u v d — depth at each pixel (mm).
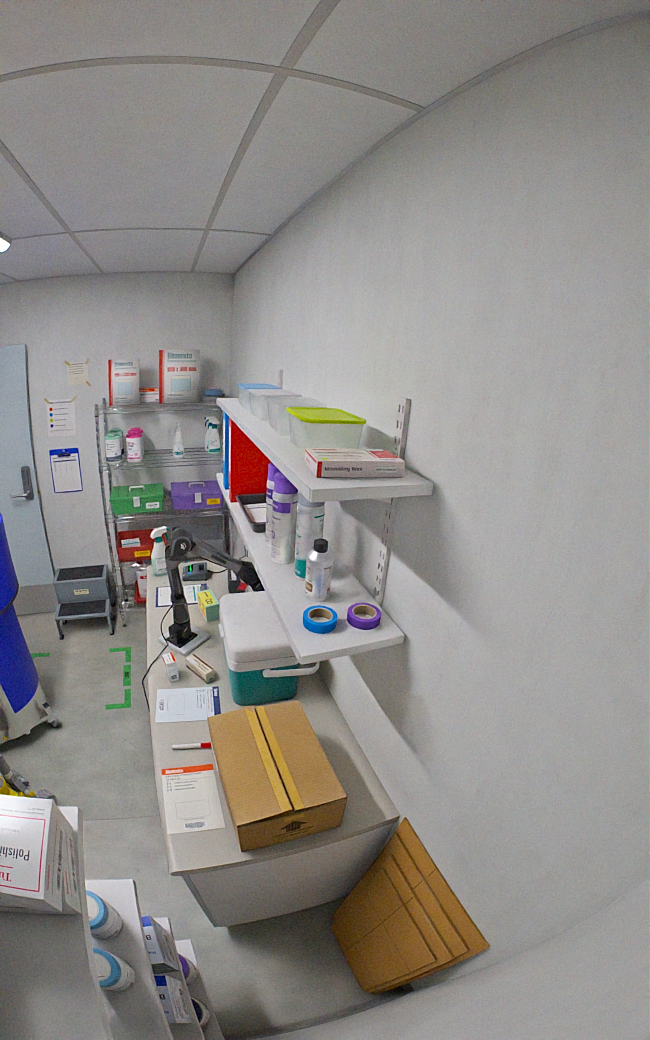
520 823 509
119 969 296
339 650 783
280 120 637
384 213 774
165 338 2563
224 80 469
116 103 485
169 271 2379
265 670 1185
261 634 1210
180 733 1094
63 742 1785
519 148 405
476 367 596
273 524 1056
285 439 960
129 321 2429
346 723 1196
